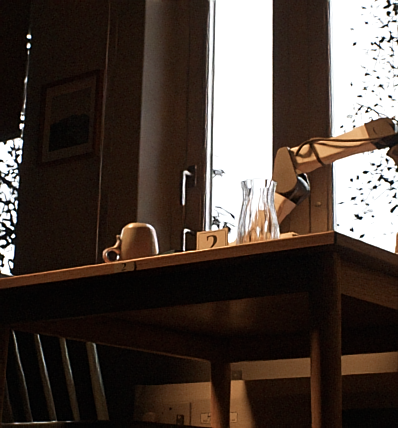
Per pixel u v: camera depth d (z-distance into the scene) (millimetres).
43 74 3559
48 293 1967
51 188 3388
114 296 1869
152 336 2377
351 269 1688
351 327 2368
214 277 1751
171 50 3422
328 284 1611
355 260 1686
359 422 1650
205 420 2683
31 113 3542
